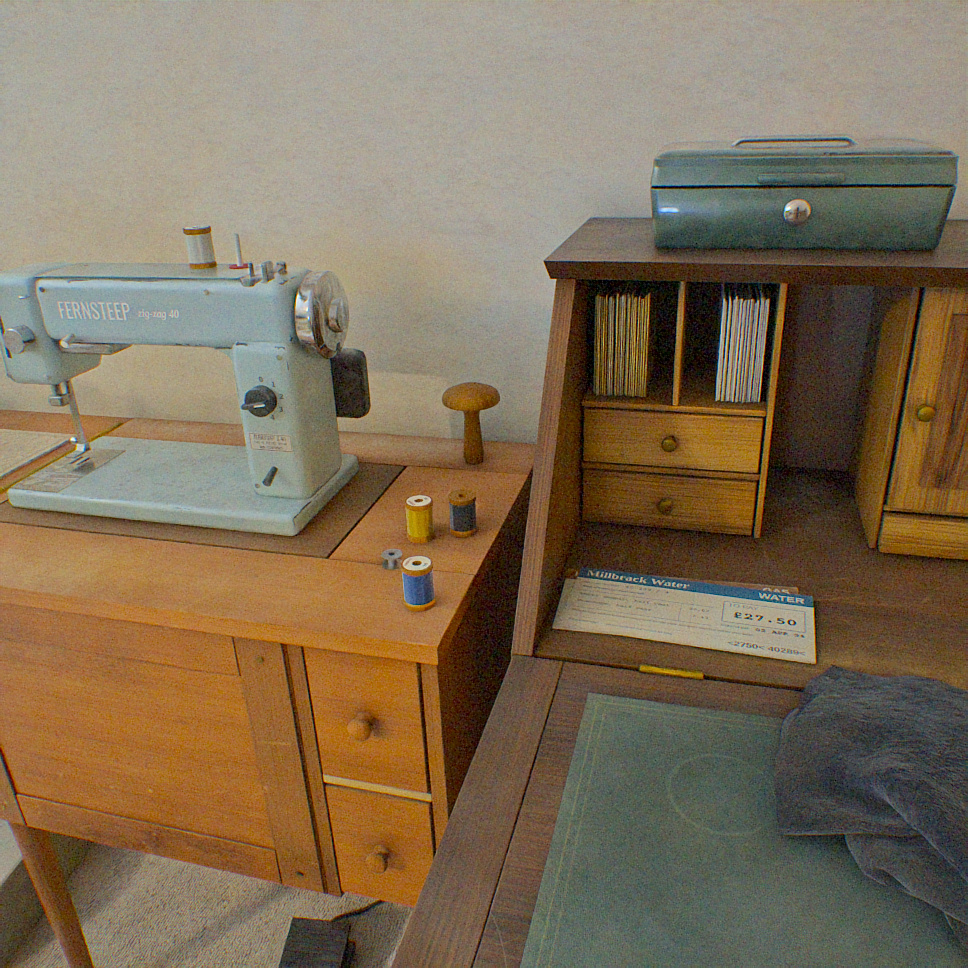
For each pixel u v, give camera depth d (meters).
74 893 1.390
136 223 1.142
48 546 0.891
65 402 0.989
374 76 0.981
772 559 0.822
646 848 0.516
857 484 0.924
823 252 0.723
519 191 0.993
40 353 0.927
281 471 0.900
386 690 0.758
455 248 1.041
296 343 0.857
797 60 0.864
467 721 0.848
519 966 0.450
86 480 0.981
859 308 0.923
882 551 0.819
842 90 0.864
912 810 0.475
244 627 0.754
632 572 0.810
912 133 0.864
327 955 1.222
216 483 0.959
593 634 0.721
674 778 0.567
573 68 0.923
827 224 0.719
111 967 1.266
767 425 0.810
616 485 0.876
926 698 0.574
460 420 1.137
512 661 0.691
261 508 0.896
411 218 1.040
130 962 1.273
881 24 0.832
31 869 1.066
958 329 0.720
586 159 0.959
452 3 0.927
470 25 0.932
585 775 0.573
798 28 0.852
